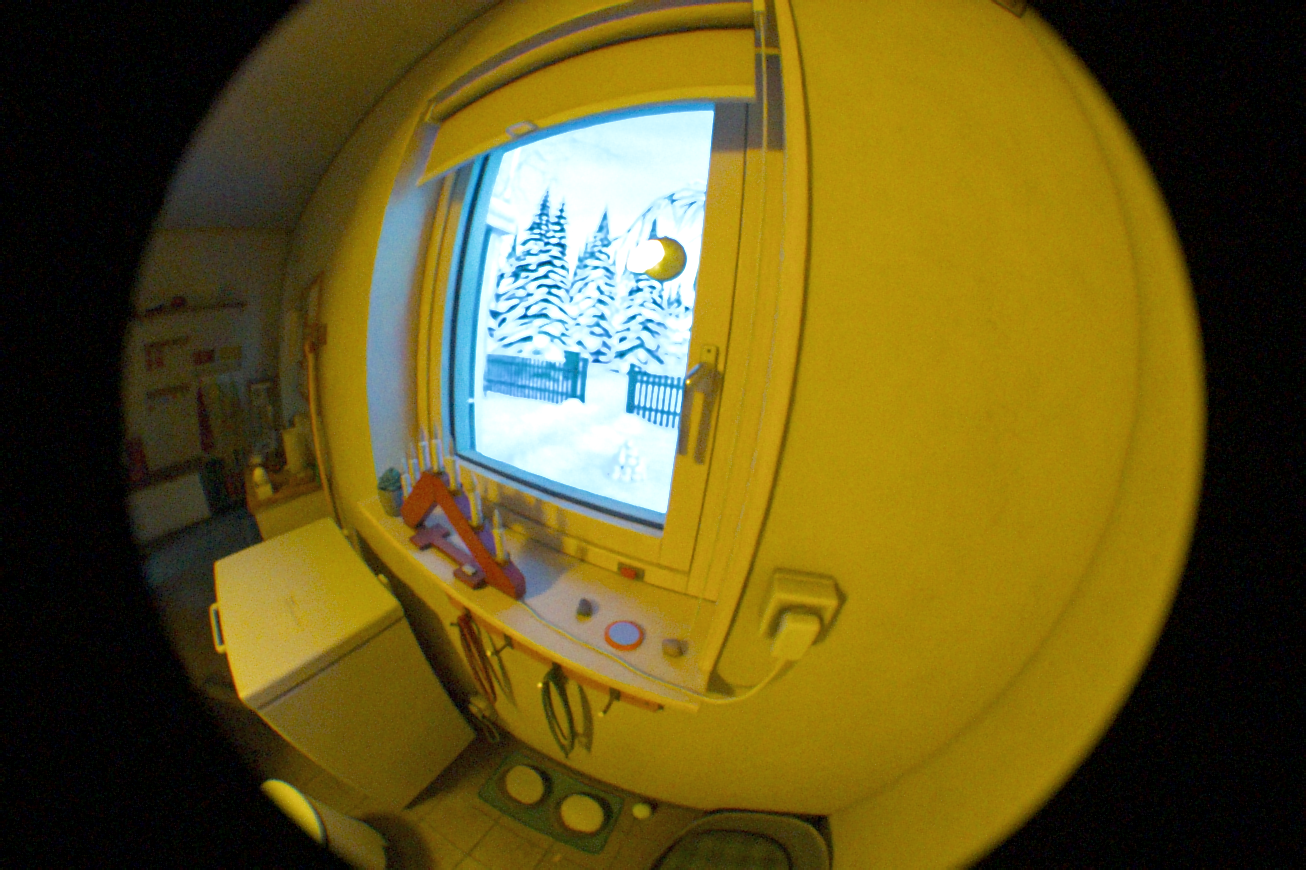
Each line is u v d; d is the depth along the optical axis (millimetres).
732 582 289
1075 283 113
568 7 233
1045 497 166
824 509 263
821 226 226
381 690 344
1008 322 172
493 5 259
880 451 239
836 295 233
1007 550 191
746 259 369
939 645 227
